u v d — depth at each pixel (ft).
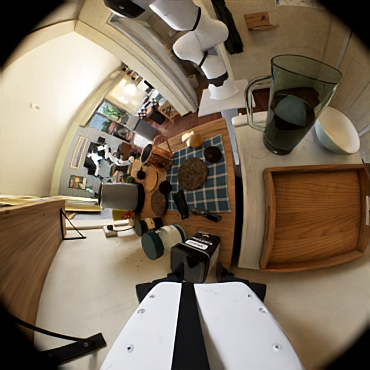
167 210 1.071
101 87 4.686
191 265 0.413
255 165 0.675
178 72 2.906
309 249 0.284
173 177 1.077
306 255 0.285
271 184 0.486
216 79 0.847
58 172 3.205
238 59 1.381
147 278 0.513
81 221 1.096
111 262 0.557
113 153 8.688
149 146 0.949
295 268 0.275
